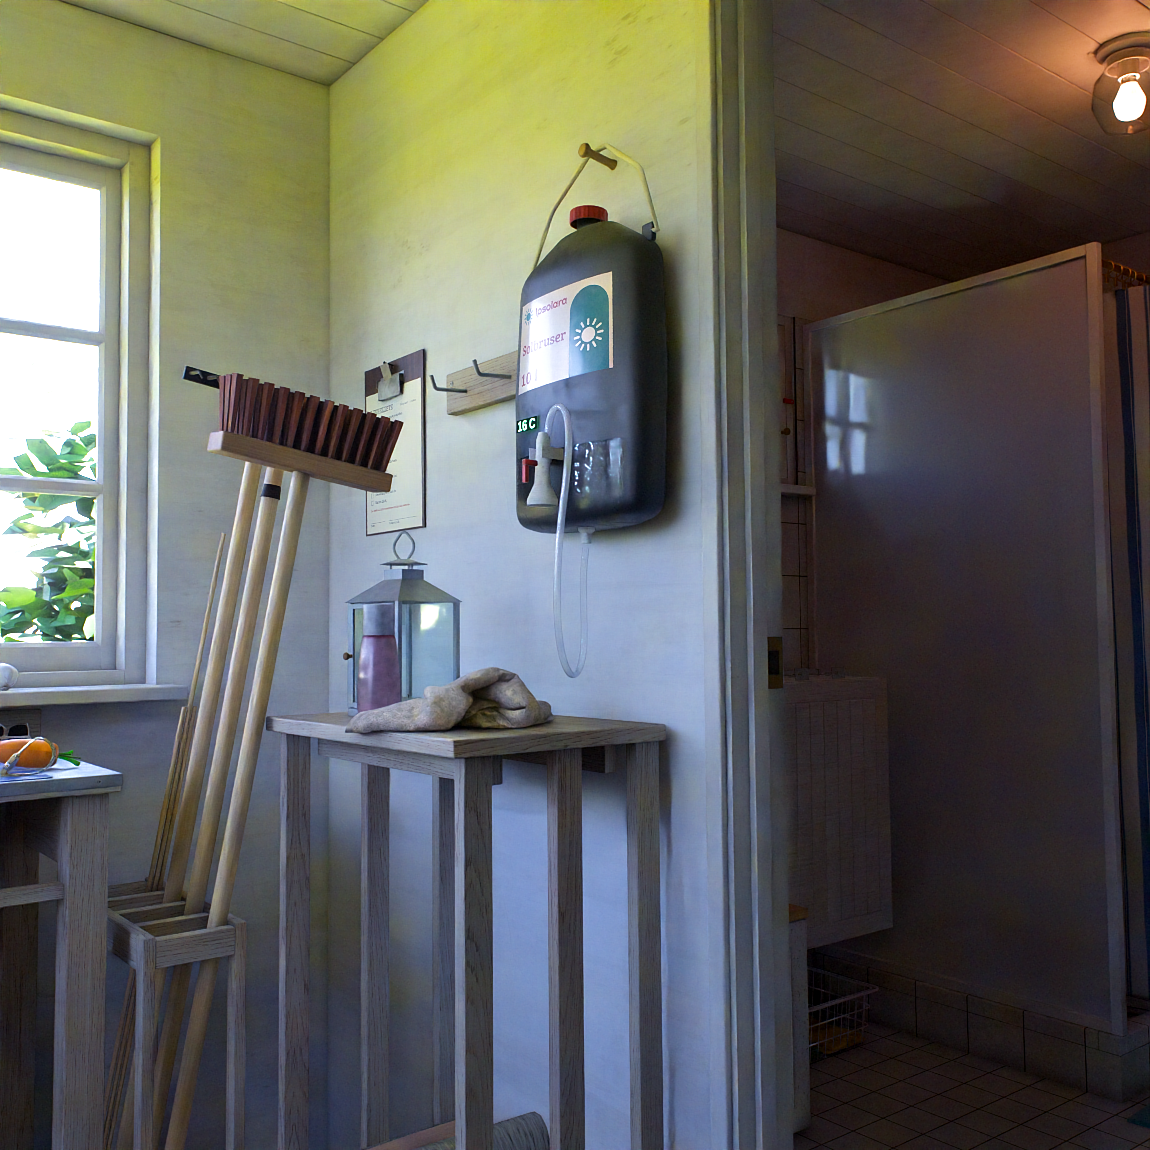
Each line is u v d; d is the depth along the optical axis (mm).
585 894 1666
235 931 1676
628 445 1479
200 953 1643
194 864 1768
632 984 1481
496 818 1853
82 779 1575
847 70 2361
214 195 2244
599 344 1512
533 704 1442
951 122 2608
